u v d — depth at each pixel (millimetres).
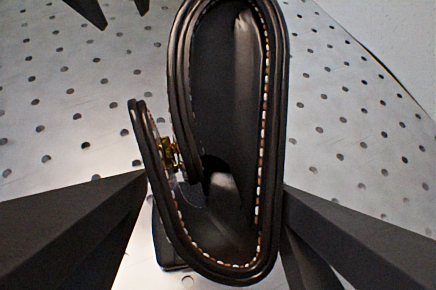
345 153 402
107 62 439
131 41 472
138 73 446
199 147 83
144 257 296
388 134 434
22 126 360
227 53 96
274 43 90
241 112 94
